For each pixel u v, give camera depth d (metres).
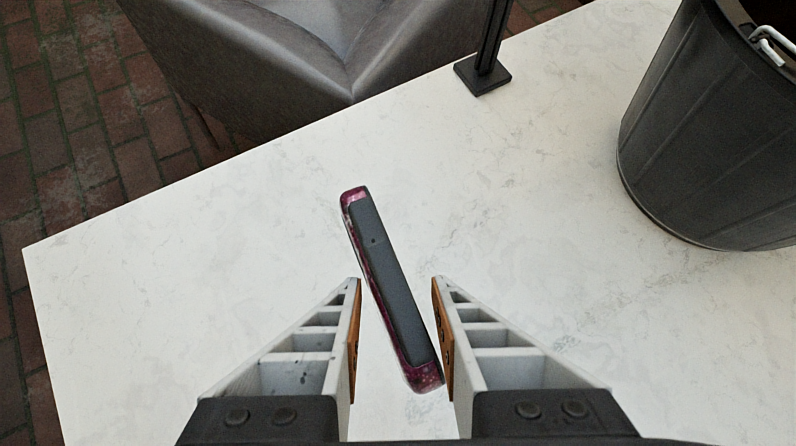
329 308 0.133
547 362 0.103
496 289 0.502
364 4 1.190
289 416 0.082
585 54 0.653
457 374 0.110
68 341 0.475
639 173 0.504
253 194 0.552
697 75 0.378
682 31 0.396
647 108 0.466
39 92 1.679
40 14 1.852
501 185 0.559
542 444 0.066
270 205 0.545
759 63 0.302
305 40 0.848
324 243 0.525
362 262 0.150
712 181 0.415
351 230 0.153
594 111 0.609
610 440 0.067
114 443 0.435
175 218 0.537
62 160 1.553
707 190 0.428
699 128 0.395
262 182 0.559
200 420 0.083
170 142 1.588
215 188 0.555
